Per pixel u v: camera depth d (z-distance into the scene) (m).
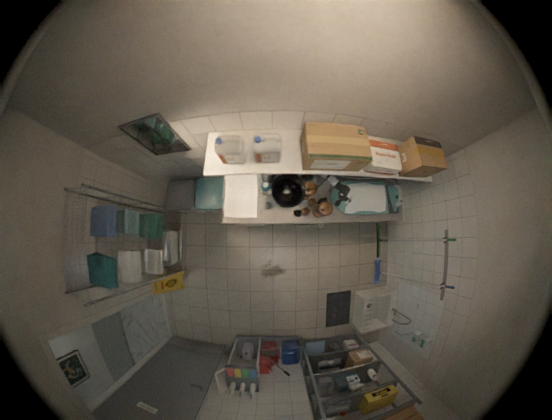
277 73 0.640
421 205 1.644
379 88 0.643
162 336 2.189
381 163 0.963
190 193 1.872
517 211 0.363
